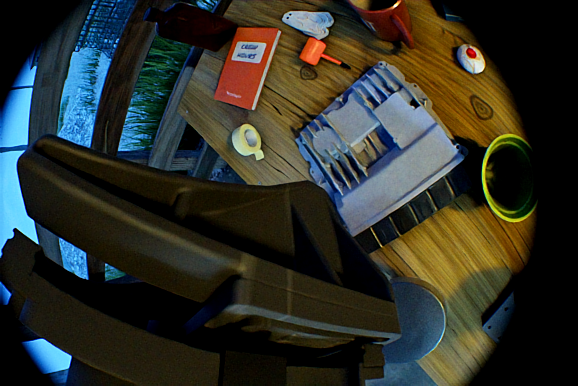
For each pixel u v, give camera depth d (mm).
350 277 80
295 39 385
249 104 456
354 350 50
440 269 287
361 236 327
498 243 221
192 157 1386
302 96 399
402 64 281
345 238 92
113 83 740
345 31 324
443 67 240
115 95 783
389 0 236
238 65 461
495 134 208
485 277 235
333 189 370
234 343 61
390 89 286
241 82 462
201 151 1374
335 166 344
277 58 416
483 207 237
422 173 263
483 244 239
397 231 294
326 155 363
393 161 286
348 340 52
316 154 361
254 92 445
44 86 520
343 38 330
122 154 1088
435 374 278
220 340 60
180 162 1343
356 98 321
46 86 527
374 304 54
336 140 346
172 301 100
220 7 765
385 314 53
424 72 262
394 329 51
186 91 599
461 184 230
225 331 54
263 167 471
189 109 597
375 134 325
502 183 209
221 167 1618
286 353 67
